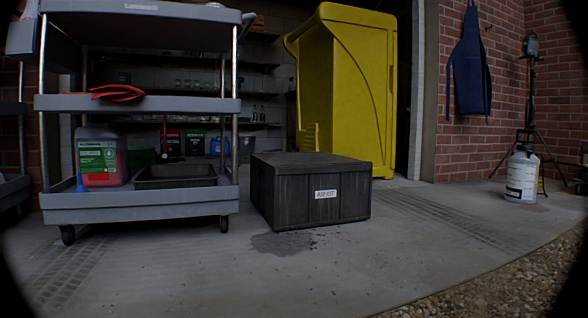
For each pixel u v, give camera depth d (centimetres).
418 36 201.6
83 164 99.9
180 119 332.9
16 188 93.1
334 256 87.7
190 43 116.1
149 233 101.4
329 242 98.3
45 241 85.6
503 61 220.9
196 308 60.0
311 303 63.4
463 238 99.8
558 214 119.7
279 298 65.3
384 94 207.0
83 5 75.7
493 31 213.2
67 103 76.9
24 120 108.2
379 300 64.2
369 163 117.8
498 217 121.9
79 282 64.9
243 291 67.7
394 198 159.1
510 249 87.6
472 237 100.3
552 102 213.6
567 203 136.9
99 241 91.0
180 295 64.5
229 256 86.3
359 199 118.3
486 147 219.0
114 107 82.0
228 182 118.6
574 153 195.3
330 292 67.7
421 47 202.6
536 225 108.2
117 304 58.4
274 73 399.6
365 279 73.9
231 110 95.2
